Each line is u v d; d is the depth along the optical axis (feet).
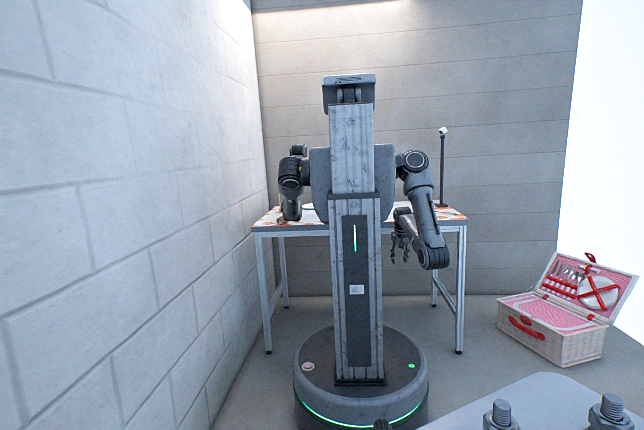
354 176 3.380
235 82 5.717
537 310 5.882
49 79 2.225
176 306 3.624
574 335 5.122
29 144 2.071
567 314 5.737
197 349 4.064
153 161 3.299
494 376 5.059
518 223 7.268
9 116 1.964
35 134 2.111
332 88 3.915
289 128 7.237
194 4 4.324
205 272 4.332
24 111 2.051
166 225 3.482
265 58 6.982
